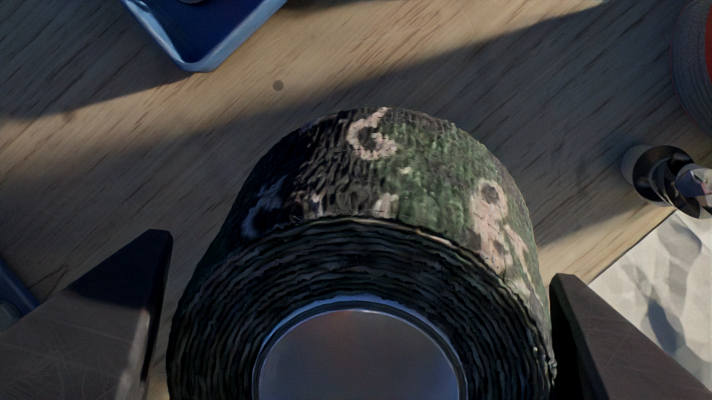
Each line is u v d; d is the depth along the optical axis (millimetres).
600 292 366
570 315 149
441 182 144
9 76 395
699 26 295
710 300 360
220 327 139
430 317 134
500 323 134
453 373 151
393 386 166
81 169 394
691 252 360
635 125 359
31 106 395
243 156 383
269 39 377
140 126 388
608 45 358
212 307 137
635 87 358
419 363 169
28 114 395
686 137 357
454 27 366
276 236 132
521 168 367
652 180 293
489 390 138
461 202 141
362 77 373
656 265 362
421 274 132
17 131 397
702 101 309
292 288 135
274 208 136
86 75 390
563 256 368
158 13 379
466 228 134
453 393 146
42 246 400
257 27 371
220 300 136
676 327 363
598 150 362
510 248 142
